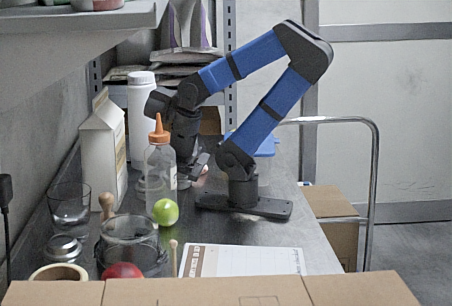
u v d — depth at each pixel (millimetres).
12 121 916
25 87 776
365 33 2477
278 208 1055
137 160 1238
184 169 1113
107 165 1078
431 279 2127
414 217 2609
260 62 1008
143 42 2021
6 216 721
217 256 904
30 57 768
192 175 1109
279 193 1151
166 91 1135
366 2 2461
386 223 2649
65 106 1331
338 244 1844
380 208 2614
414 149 2559
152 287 489
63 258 871
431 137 2542
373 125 1679
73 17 663
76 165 1315
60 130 1269
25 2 1016
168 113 1117
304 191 2047
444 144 2543
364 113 2548
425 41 2469
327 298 455
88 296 478
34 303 469
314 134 2576
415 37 2462
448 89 2497
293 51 956
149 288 487
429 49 2473
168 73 1635
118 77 1753
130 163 1367
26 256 877
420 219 2608
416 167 2573
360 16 2473
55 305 466
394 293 453
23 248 863
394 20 2464
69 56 763
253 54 1012
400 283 468
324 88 2543
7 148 884
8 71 774
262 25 2557
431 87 2502
